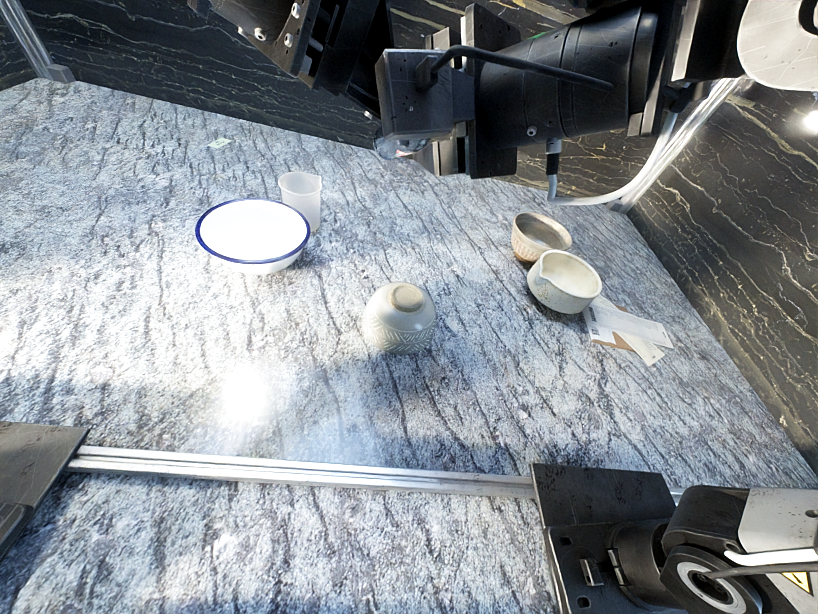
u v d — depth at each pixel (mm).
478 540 331
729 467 459
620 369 534
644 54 156
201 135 696
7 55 635
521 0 605
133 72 708
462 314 532
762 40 125
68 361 351
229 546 285
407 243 619
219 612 259
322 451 351
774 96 613
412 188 756
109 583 255
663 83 172
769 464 479
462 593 301
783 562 186
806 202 543
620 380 518
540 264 548
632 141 804
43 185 503
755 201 618
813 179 539
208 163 637
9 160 521
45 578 249
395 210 682
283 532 300
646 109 170
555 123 197
